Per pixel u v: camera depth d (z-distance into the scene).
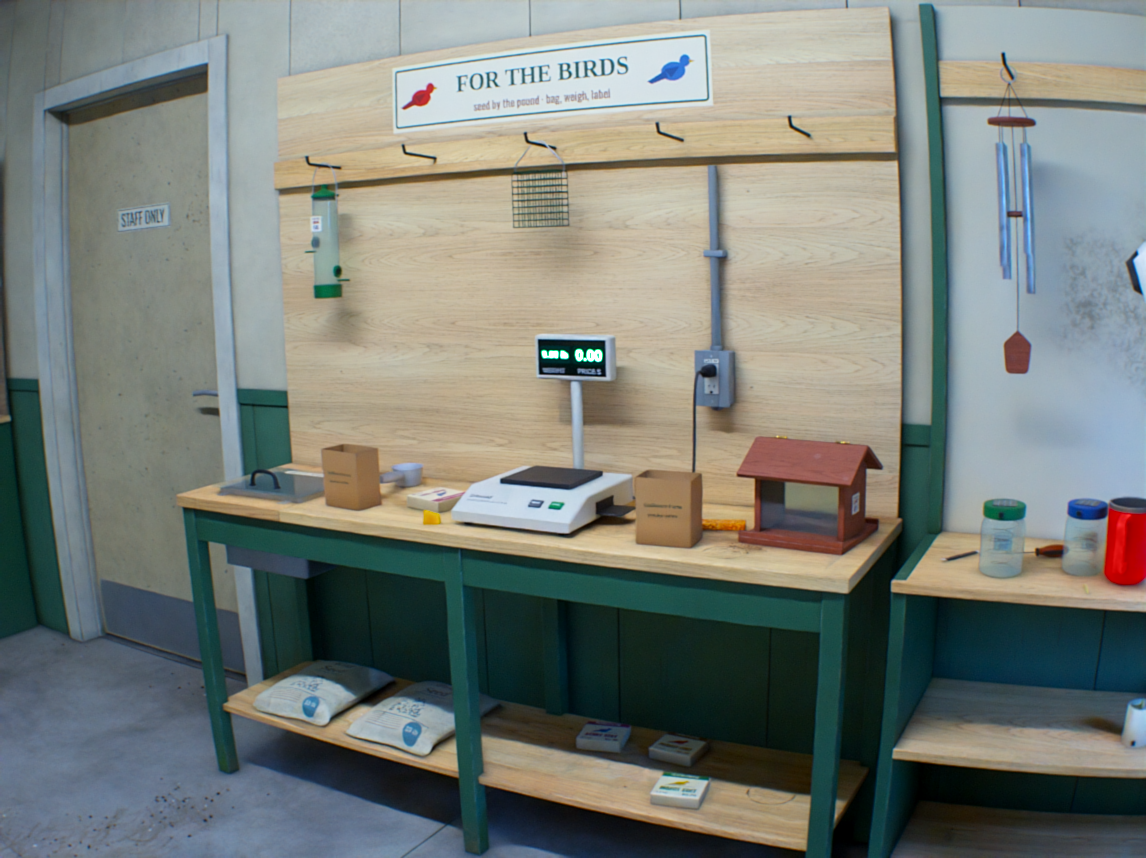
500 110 2.723
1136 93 1.961
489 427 2.886
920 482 2.397
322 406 3.152
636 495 2.272
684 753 2.565
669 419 2.639
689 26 2.450
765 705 2.664
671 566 2.176
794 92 2.361
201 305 3.532
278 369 3.255
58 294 3.839
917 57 2.239
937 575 2.051
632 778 2.511
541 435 2.815
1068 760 1.920
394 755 2.659
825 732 2.080
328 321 3.093
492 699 2.910
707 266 2.531
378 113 2.903
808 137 2.343
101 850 2.466
